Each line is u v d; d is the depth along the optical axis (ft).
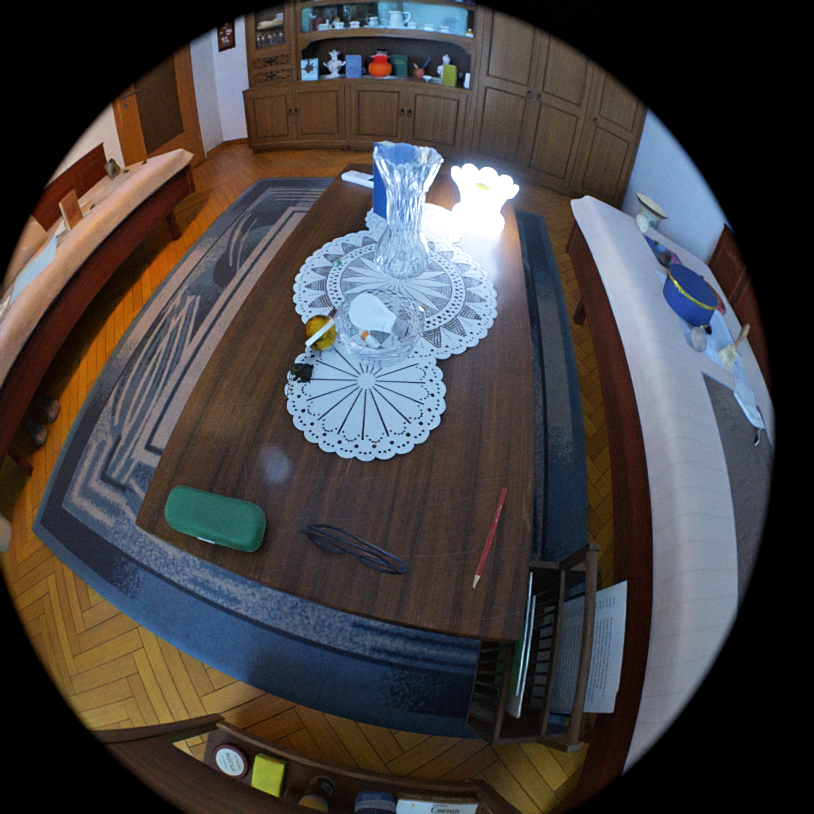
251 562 1.529
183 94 6.032
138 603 2.704
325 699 2.456
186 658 2.532
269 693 2.464
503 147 6.730
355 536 1.495
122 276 5.338
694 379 2.044
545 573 2.260
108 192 4.073
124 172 4.492
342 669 2.597
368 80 6.063
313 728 2.331
